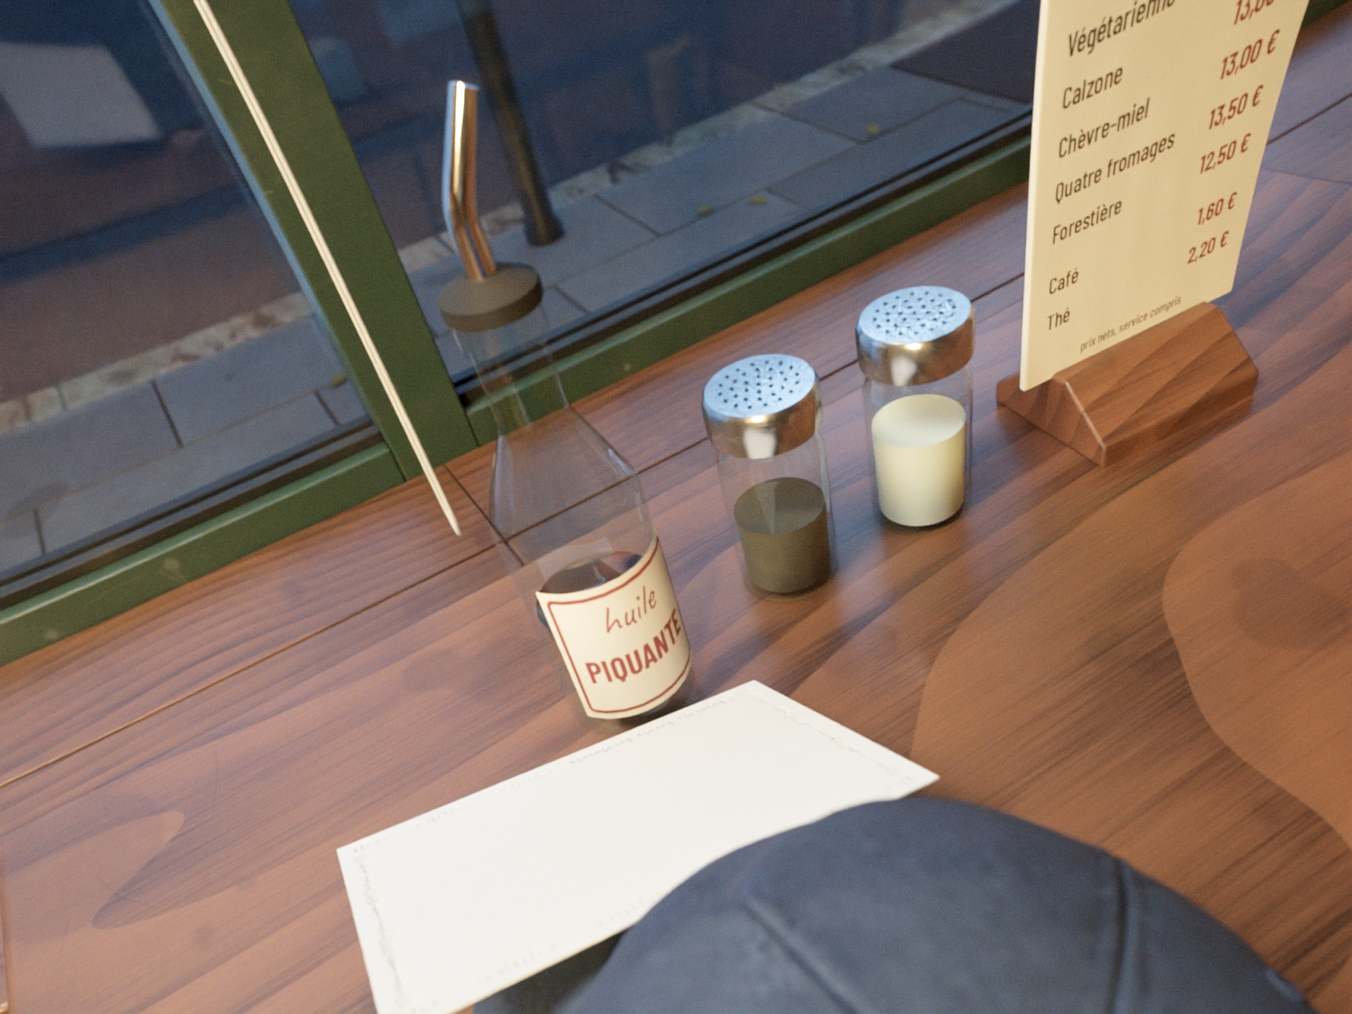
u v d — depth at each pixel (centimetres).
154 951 35.6
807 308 81.8
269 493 72.7
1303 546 38.2
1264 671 34.7
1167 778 32.6
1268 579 37.5
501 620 44.2
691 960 16.8
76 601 69.2
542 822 31.9
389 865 31.7
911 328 37.0
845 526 44.1
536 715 39.9
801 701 37.7
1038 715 35.2
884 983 15.4
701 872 20.9
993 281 78.9
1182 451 43.2
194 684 64.1
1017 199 87.2
